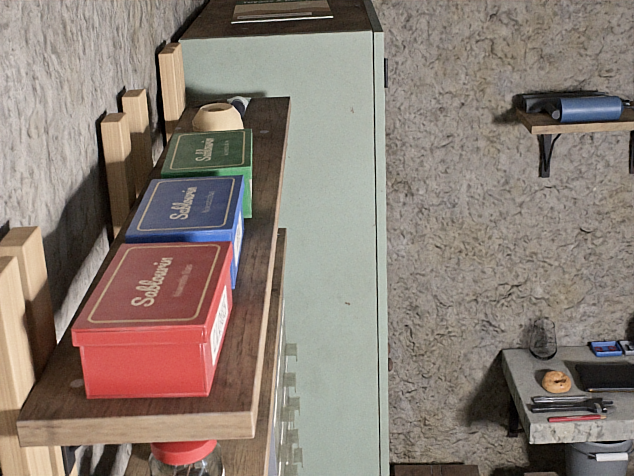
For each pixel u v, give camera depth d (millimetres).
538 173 2580
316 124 1625
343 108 1614
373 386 1809
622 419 2382
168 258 767
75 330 657
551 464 2911
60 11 925
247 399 669
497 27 2438
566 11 2419
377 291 1744
